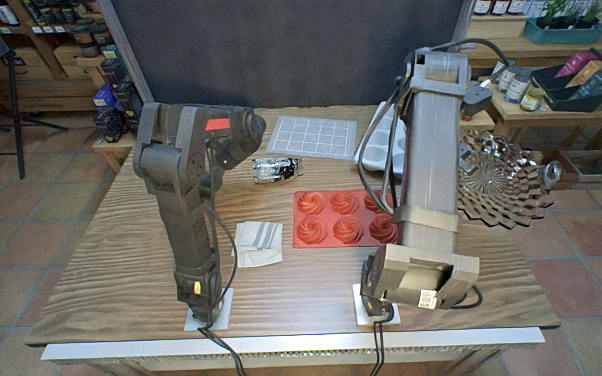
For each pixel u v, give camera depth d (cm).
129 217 87.4
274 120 118.1
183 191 46.5
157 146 45.4
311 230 83.3
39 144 226.6
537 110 141.8
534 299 69.8
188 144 43.8
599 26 157.8
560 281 149.2
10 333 136.7
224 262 77.3
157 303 70.5
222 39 103.9
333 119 117.9
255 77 114.3
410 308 68.9
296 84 116.9
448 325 66.3
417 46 107.7
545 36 155.5
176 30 101.3
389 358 106.5
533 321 66.6
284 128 114.2
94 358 64.2
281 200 90.8
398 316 66.7
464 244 79.8
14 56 195.2
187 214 49.3
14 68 197.7
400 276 30.6
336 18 100.1
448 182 31.6
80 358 63.4
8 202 188.8
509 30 161.9
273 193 92.7
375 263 37.9
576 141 219.8
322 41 105.0
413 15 100.0
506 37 164.5
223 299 68.9
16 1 186.9
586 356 127.1
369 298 63.1
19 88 224.5
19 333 136.6
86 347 64.7
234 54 107.6
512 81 142.1
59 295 72.1
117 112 148.7
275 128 114.2
